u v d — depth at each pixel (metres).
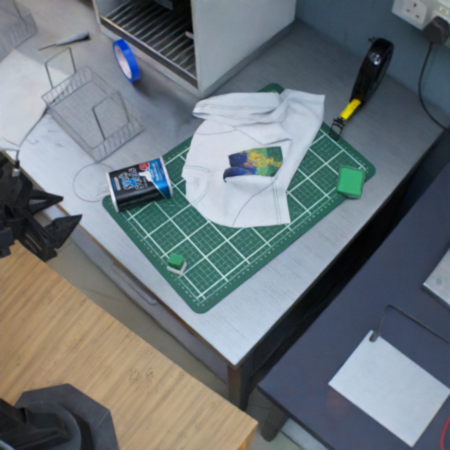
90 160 1.134
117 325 0.989
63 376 0.947
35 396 0.921
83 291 1.966
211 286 1.002
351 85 1.208
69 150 1.147
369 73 1.098
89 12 1.341
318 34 1.282
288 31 1.277
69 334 0.982
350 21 1.195
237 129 1.147
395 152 1.126
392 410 0.887
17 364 0.957
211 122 1.161
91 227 1.064
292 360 0.940
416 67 1.148
